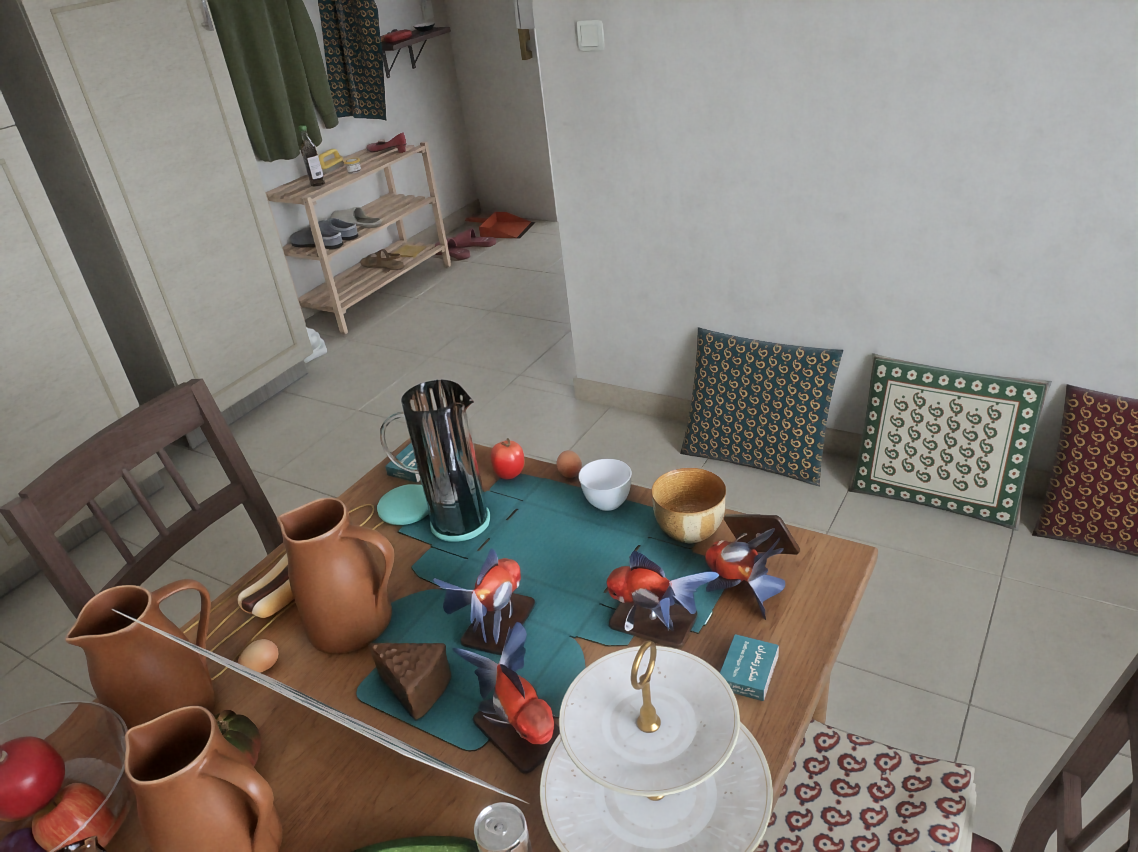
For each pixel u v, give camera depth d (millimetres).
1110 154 1976
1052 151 2032
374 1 3854
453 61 4647
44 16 2426
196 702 1150
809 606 1230
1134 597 2143
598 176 2694
